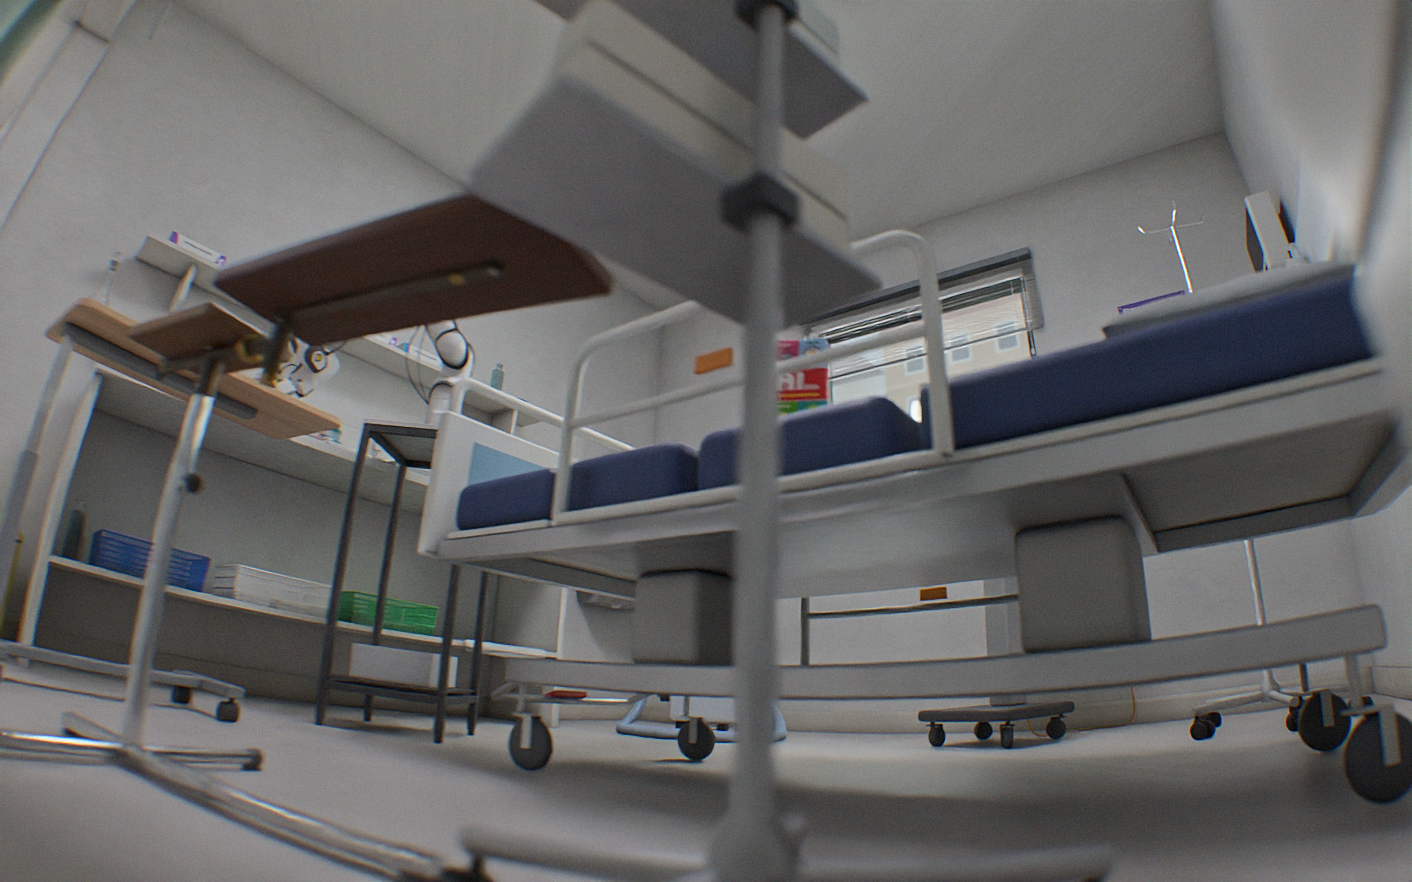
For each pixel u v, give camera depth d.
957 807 1.088
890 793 1.279
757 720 0.418
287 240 2.625
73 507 1.714
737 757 0.412
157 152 2.153
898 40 2.726
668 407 4.453
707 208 0.628
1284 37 0.215
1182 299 1.036
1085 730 2.390
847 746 2.360
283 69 2.685
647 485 1.328
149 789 0.612
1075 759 1.589
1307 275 0.918
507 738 2.061
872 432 1.104
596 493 1.399
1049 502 1.025
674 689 1.256
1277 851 0.566
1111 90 2.893
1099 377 0.930
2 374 1.573
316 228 2.756
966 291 3.661
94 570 1.438
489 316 3.531
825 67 0.817
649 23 0.754
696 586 1.535
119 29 2.016
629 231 0.659
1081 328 3.149
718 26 0.760
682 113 0.617
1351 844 0.522
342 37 2.573
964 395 1.038
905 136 3.249
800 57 0.803
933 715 2.222
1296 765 1.011
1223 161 3.000
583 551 1.410
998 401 1.004
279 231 2.597
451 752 1.545
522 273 0.851
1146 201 3.169
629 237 0.668
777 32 0.683
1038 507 1.052
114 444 1.883
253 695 2.082
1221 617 2.383
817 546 1.305
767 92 0.641
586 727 2.874
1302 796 0.776
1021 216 3.539
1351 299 0.761
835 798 1.237
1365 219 0.195
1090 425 0.914
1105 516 1.126
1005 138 3.228
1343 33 0.158
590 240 0.671
